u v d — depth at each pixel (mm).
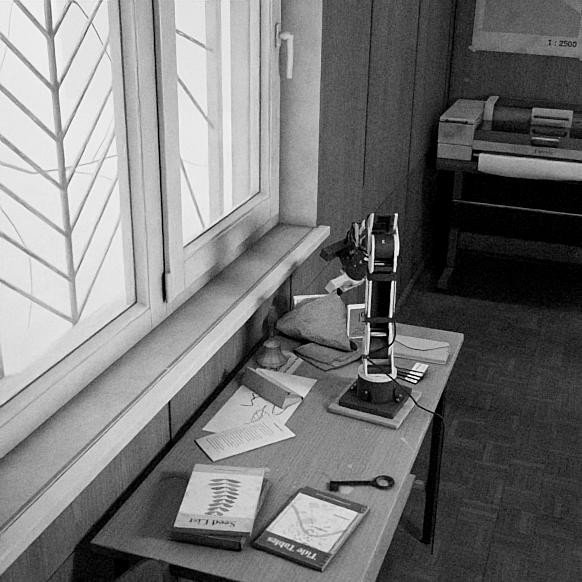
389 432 2079
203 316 2259
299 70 2736
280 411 2153
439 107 4758
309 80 2738
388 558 2762
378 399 2140
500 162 4365
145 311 2134
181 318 2245
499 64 4812
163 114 2031
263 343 2587
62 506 1564
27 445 1704
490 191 4631
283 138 2837
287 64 2640
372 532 1742
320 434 2064
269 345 2359
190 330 2183
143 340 2127
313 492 1842
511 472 3203
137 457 1912
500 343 4166
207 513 1726
